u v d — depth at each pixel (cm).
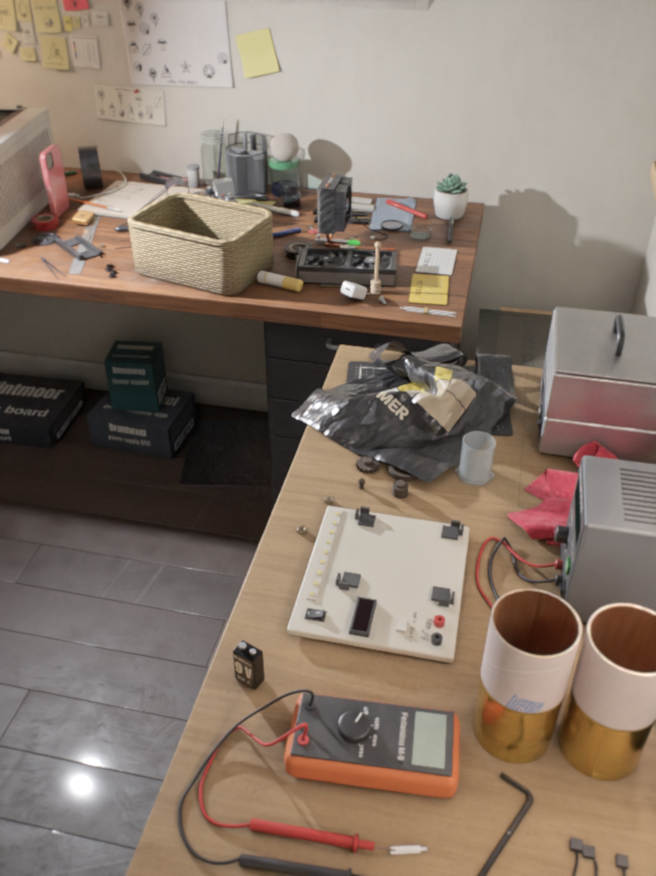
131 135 226.6
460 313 168.6
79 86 221.6
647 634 73.8
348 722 76.1
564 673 70.9
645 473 88.7
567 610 73.2
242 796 75.0
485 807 74.3
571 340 111.9
